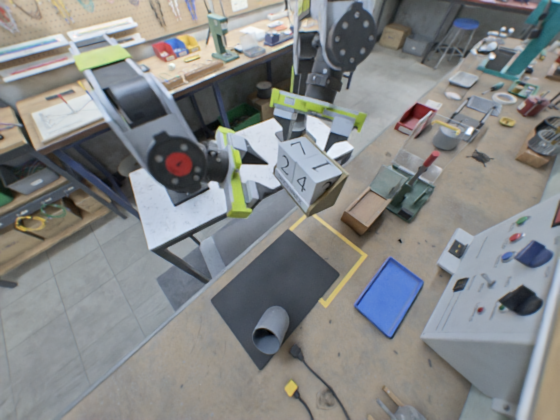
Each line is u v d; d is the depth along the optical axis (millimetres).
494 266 428
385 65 3230
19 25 1084
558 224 357
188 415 447
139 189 757
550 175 812
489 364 346
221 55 1499
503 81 1224
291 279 601
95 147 1657
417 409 444
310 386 469
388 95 2730
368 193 711
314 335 524
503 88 1179
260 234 1338
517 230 449
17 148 1039
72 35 1227
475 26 2679
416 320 538
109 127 1151
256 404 454
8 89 1188
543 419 119
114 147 1754
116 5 1281
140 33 1435
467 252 570
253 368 490
